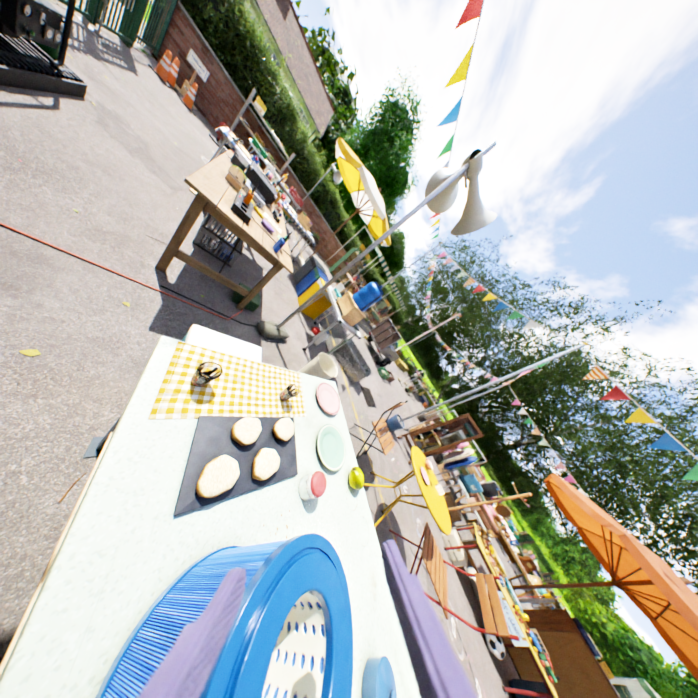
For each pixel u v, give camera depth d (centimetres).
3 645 36.4
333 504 50.2
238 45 361.1
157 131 198.1
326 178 574.2
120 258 97.8
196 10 313.2
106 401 67.2
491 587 117.3
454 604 191.1
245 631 13.1
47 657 15.0
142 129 176.5
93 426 61.7
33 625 15.2
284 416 52.5
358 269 747.9
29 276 66.9
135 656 16.0
